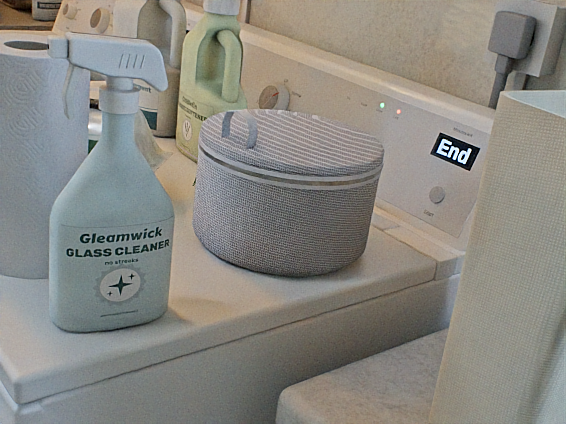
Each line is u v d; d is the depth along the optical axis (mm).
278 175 766
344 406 719
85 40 573
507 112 532
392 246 946
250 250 806
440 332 880
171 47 1186
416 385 769
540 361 538
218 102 1080
